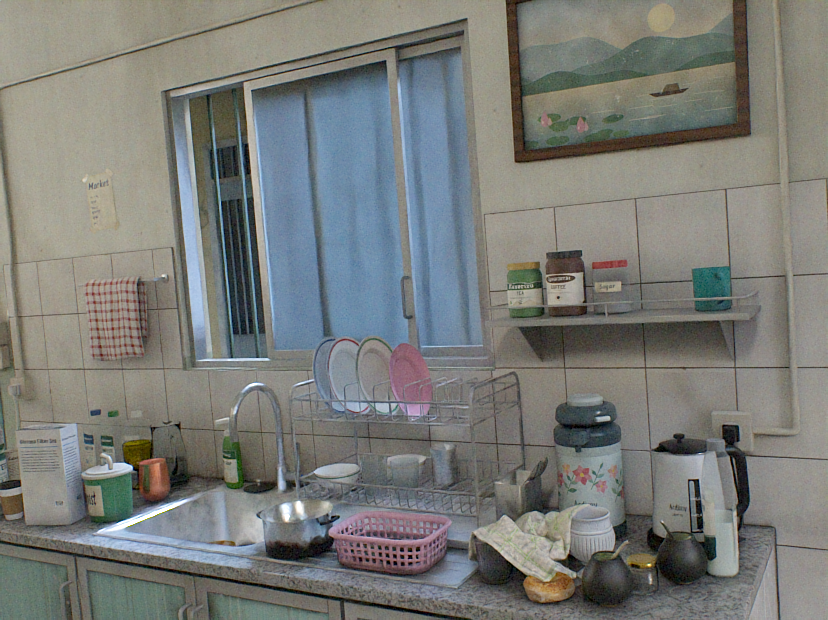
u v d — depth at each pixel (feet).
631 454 6.442
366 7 7.273
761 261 5.842
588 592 4.833
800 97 5.647
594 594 4.797
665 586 5.092
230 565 6.052
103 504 7.367
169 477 8.013
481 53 6.776
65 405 9.797
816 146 5.627
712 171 5.974
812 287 5.696
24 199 9.855
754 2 5.732
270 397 7.788
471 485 7.175
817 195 5.626
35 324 9.933
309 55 7.624
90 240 9.347
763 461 5.962
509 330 6.857
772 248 5.798
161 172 8.697
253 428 8.361
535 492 6.197
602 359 6.485
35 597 7.345
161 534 7.521
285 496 7.757
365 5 7.277
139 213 8.917
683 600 4.874
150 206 8.825
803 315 5.741
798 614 5.944
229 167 19.770
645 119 6.149
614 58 6.219
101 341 9.052
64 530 7.248
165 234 8.754
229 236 19.886
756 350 5.915
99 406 9.497
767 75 5.735
